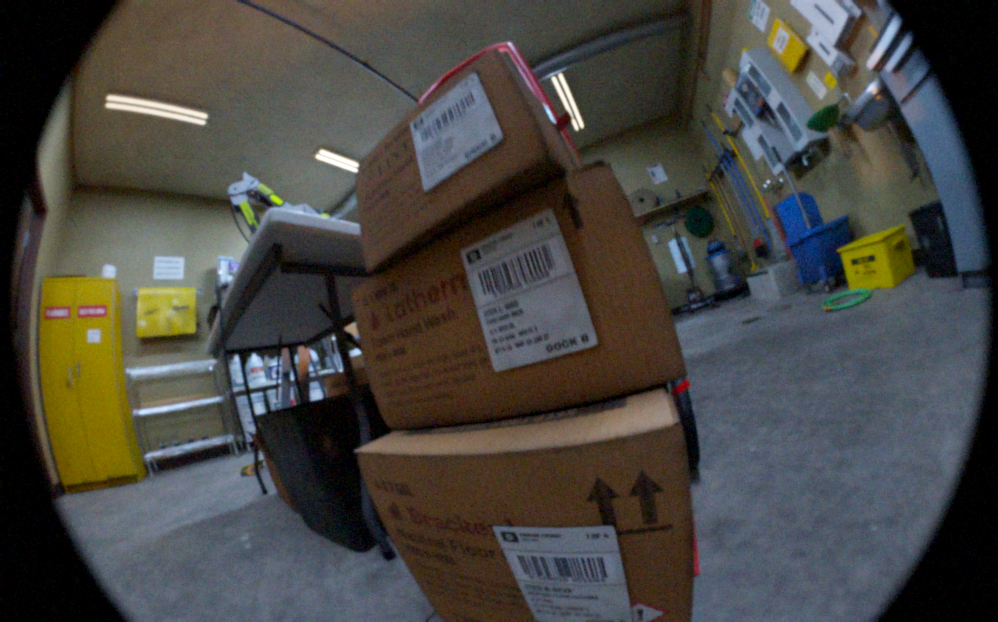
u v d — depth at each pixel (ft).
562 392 0.785
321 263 1.905
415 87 7.100
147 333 4.086
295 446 1.625
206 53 2.477
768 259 7.967
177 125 3.540
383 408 1.116
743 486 1.107
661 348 0.668
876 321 1.431
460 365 0.930
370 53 5.292
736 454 1.433
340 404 1.864
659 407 0.557
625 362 0.709
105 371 2.152
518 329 0.835
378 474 0.842
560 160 0.767
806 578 0.308
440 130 0.861
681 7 4.693
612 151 12.412
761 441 1.387
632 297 0.701
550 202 0.791
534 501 0.583
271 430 1.810
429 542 0.757
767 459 1.181
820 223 3.399
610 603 0.480
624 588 0.468
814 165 3.637
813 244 3.480
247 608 0.617
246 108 4.828
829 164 3.079
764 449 1.289
